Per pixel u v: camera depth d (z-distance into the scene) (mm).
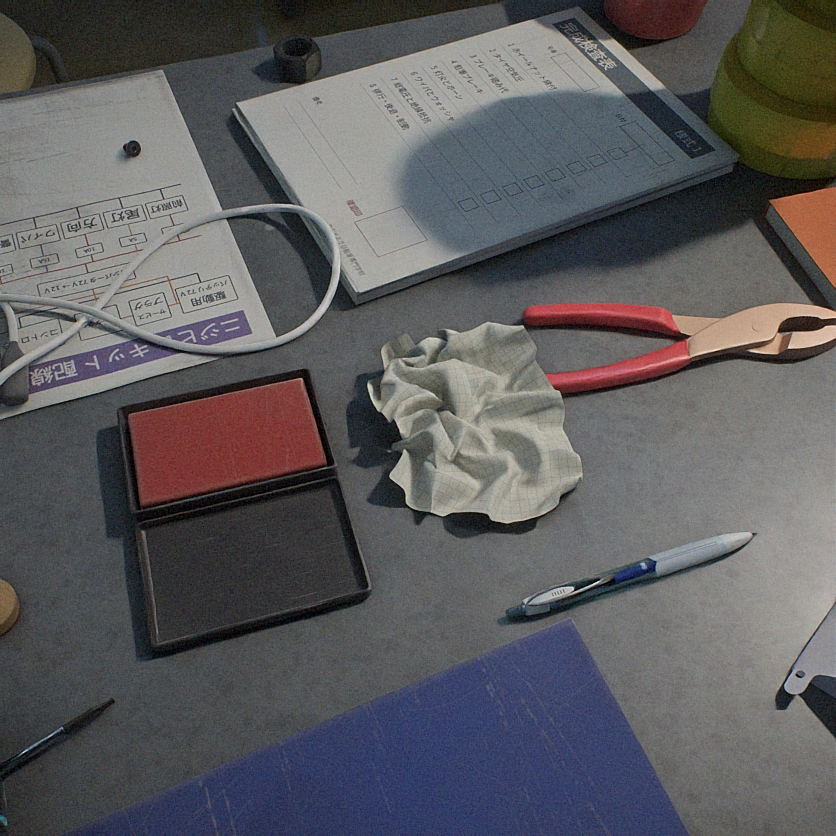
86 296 586
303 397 527
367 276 584
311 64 714
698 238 630
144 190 645
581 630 464
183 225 618
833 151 629
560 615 468
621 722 398
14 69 1200
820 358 571
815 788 423
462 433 510
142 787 416
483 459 507
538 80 707
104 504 499
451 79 705
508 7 788
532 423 529
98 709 426
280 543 485
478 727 399
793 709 444
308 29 2040
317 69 724
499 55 725
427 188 633
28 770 419
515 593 475
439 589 475
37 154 663
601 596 475
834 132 615
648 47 759
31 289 586
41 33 2002
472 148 659
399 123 673
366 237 604
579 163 652
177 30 2024
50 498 501
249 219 631
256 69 730
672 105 692
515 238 611
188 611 462
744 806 418
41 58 1951
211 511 493
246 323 576
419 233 607
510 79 707
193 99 706
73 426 528
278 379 537
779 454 529
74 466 513
